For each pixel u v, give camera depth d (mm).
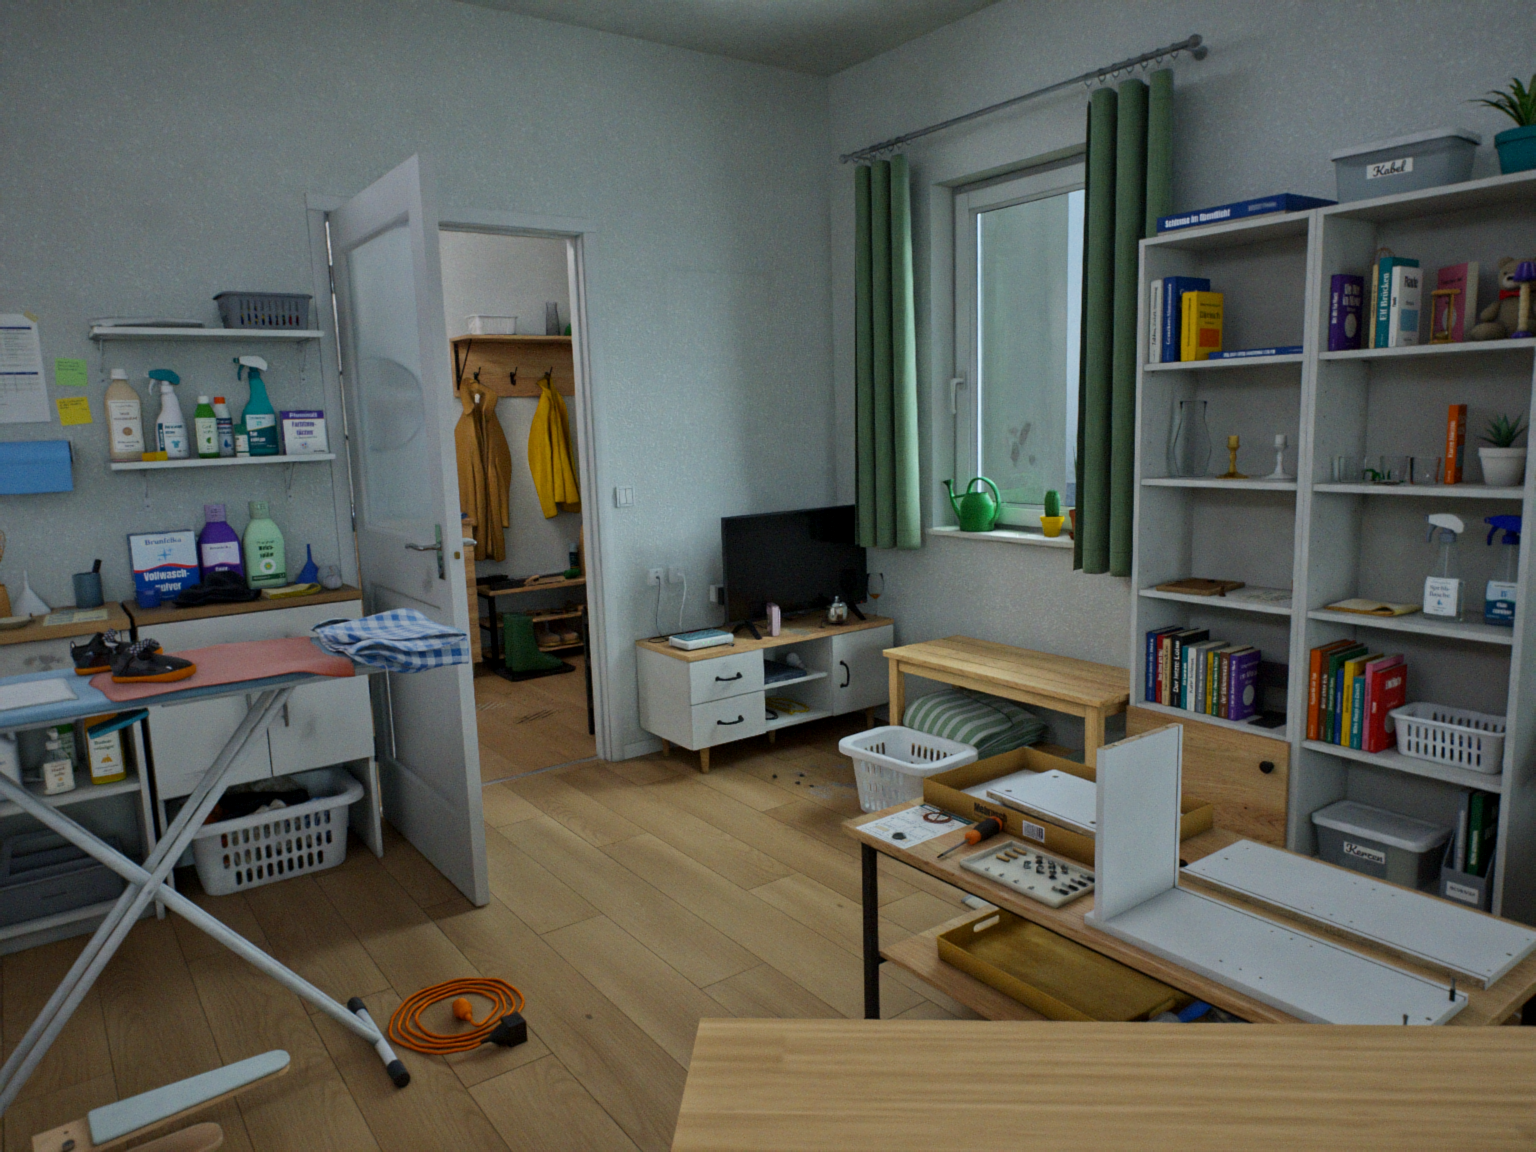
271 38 3211
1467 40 2566
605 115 3874
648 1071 2180
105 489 3081
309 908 2979
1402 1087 715
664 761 4158
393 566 3207
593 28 3804
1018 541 3826
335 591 3162
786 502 4550
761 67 4247
